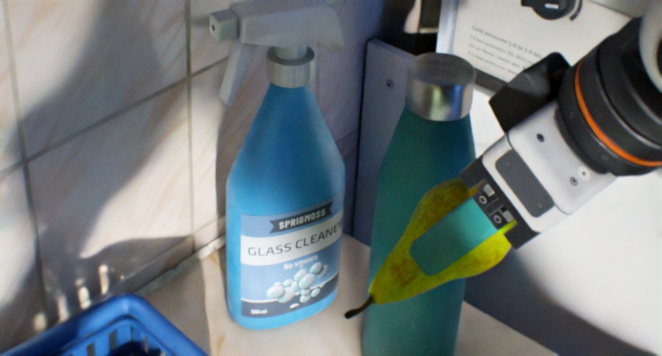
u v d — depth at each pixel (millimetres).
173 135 861
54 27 722
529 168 511
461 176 545
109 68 777
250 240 822
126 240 868
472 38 951
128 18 772
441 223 583
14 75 713
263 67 915
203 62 853
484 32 939
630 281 922
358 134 1075
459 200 621
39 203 777
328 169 818
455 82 705
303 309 879
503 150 518
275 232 821
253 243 823
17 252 779
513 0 906
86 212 819
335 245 865
